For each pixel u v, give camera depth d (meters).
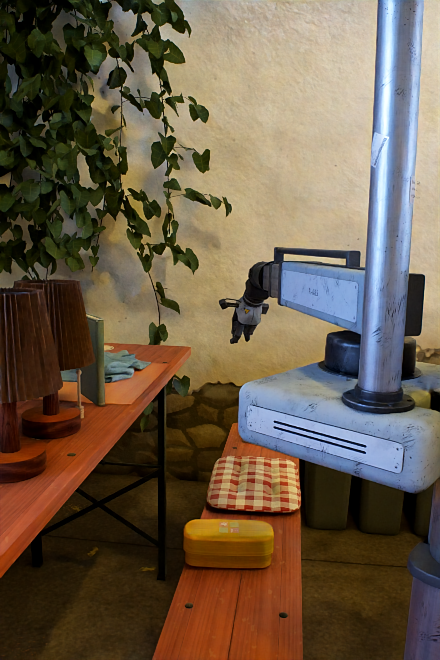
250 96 2.383
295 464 1.677
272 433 0.738
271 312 2.517
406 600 1.790
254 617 1.001
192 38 2.373
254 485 1.501
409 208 0.630
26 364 0.855
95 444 1.068
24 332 0.851
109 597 1.782
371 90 2.316
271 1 2.312
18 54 1.980
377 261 0.641
